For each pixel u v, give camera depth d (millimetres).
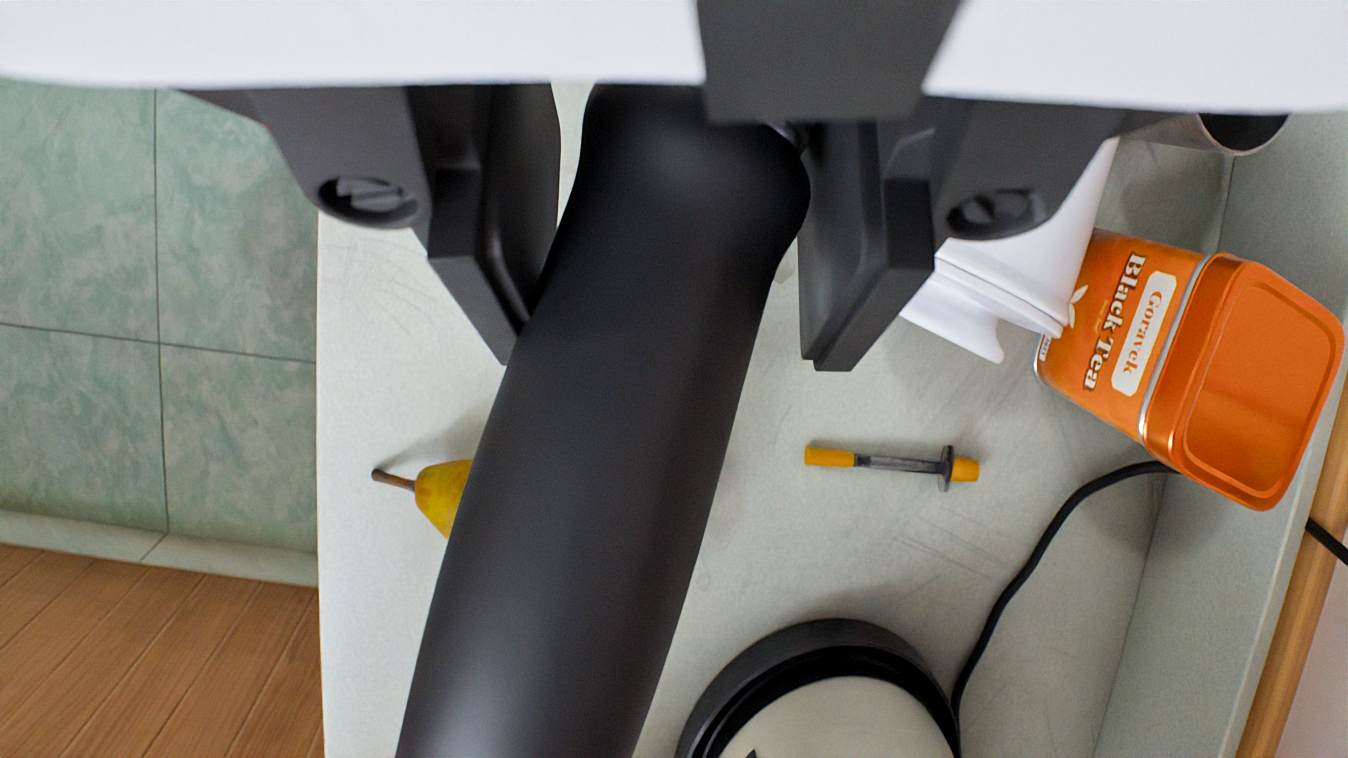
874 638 418
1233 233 399
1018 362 412
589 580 84
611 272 87
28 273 1167
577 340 87
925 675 421
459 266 74
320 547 390
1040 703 464
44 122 1121
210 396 1247
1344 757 332
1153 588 441
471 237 73
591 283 88
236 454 1273
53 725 855
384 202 69
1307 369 304
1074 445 427
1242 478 312
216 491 1283
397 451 384
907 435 413
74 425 1229
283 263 1216
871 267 77
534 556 84
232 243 1199
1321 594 350
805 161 108
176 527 1288
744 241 89
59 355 1201
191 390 1241
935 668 448
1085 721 472
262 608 1153
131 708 910
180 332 1219
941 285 326
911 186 75
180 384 1237
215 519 1293
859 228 77
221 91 61
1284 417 308
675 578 91
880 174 76
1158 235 406
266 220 1198
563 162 364
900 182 75
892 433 412
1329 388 307
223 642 1065
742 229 89
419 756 88
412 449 385
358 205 69
